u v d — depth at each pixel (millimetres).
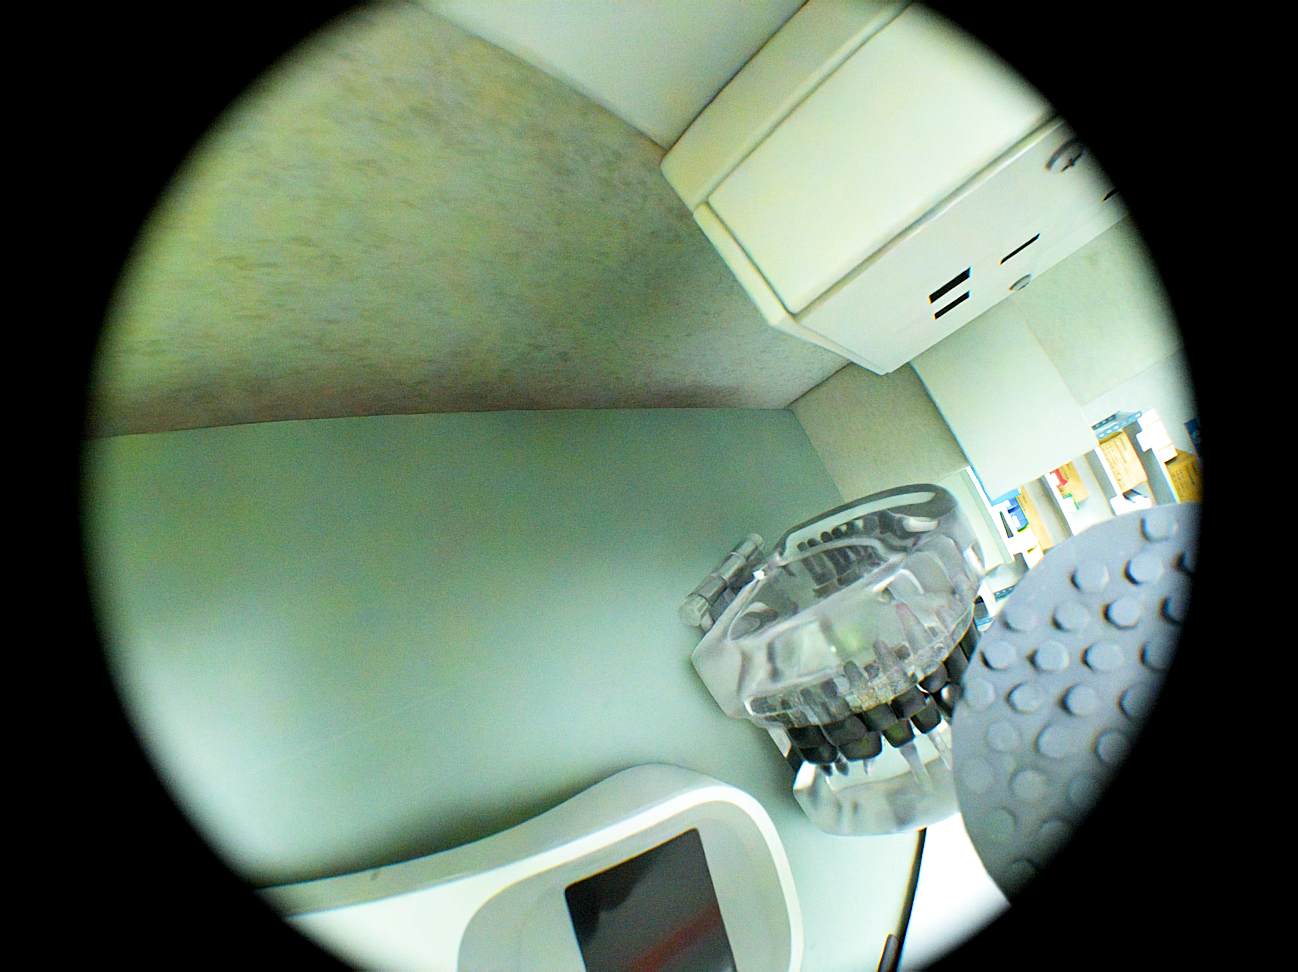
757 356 224
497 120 61
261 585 62
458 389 132
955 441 277
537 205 83
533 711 84
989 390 239
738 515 173
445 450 99
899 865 135
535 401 163
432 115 55
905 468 304
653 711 102
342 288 77
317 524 73
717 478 176
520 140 67
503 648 86
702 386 230
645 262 116
